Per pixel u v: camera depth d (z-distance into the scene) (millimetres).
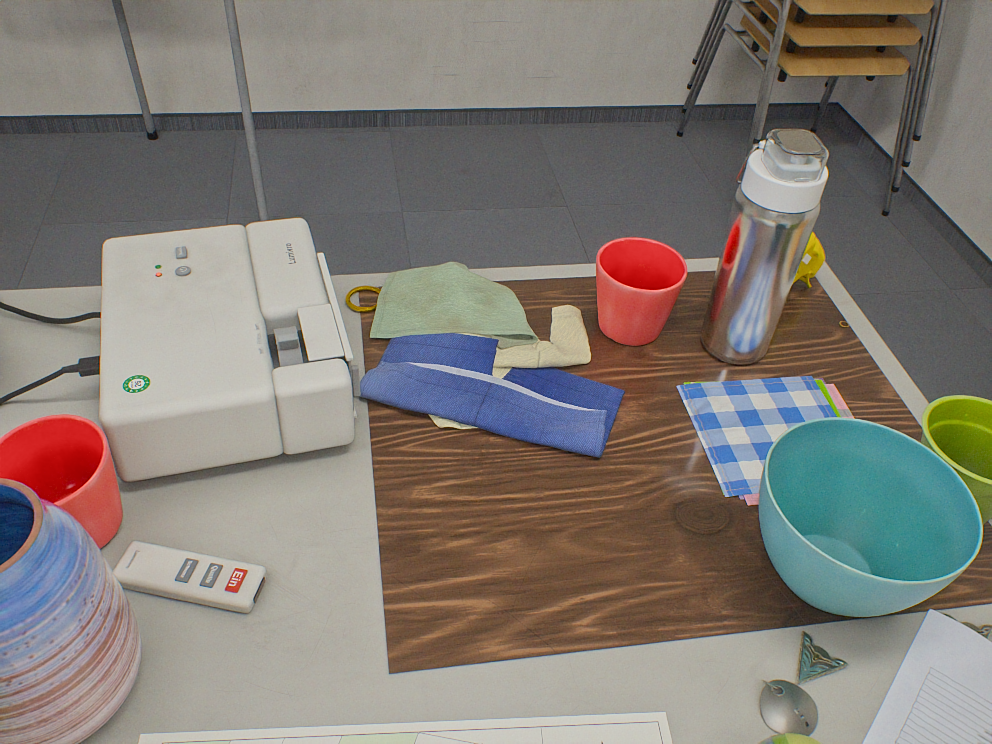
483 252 2495
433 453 928
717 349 1054
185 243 996
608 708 733
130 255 974
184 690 722
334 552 830
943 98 2670
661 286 1090
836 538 868
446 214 2628
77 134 2842
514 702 732
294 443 883
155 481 880
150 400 813
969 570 858
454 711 723
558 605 801
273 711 714
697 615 802
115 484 799
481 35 2851
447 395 966
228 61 2778
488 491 894
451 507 876
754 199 924
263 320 917
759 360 1071
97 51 2695
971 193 2577
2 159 2703
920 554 810
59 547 609
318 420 872
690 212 2720
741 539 869
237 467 899
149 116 2783
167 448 838
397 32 2802
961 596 835
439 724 714
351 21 2756
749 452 951
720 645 783
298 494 879
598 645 774
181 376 838
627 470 927
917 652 789
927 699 756
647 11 2886
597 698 739
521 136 3014
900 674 772
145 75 2766
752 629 795
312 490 883
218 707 713
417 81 2921
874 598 716
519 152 2932
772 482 833
